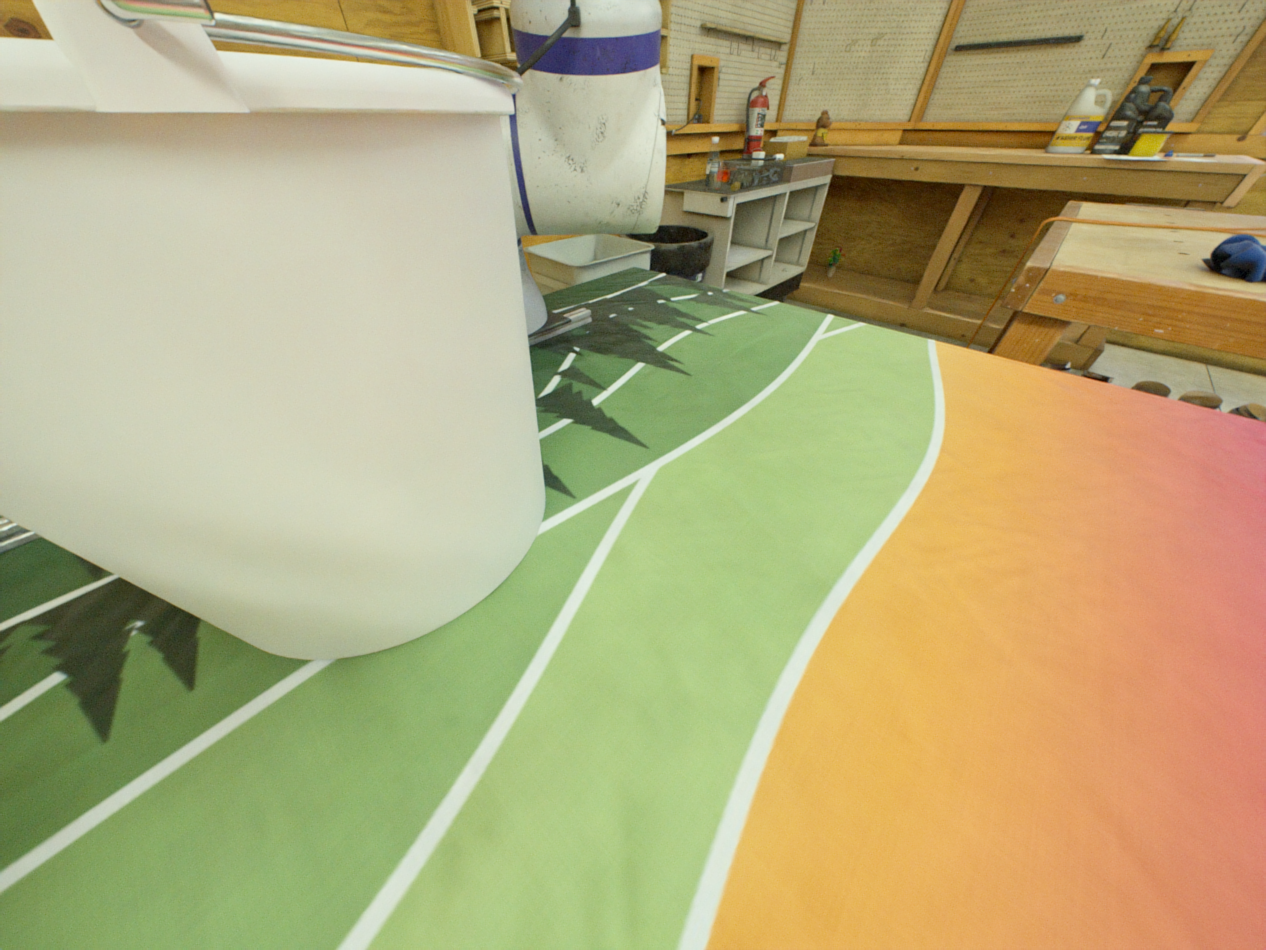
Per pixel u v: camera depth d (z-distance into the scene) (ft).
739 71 7.636
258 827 0.668
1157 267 2.547
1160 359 8.307
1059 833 0.659
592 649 0.889
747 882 0.618
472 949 0.569
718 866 0.631
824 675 0.847
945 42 8.138
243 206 0.364
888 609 0.959
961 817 0.675
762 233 8.629
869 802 0.690
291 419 0.486
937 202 9.611
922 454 1.399
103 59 0.272
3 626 0.934
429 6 4.309
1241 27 6.184
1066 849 0.645
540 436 1.484
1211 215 3.860
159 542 0.534
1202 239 3.116
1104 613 0.950
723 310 2.444
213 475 0.484
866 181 10.306
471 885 0.616
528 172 1.496
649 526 1.156
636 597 0.985
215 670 0.858
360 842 0.653
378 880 0.621
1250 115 6.586
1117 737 0.761
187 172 0.334
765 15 7.469
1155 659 0.870
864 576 1.028
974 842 0.651
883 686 0.830
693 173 8.307
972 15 7.799
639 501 1.231
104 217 0.322
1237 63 6.302
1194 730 0.769
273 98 0.332
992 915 0.592
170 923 0.588
